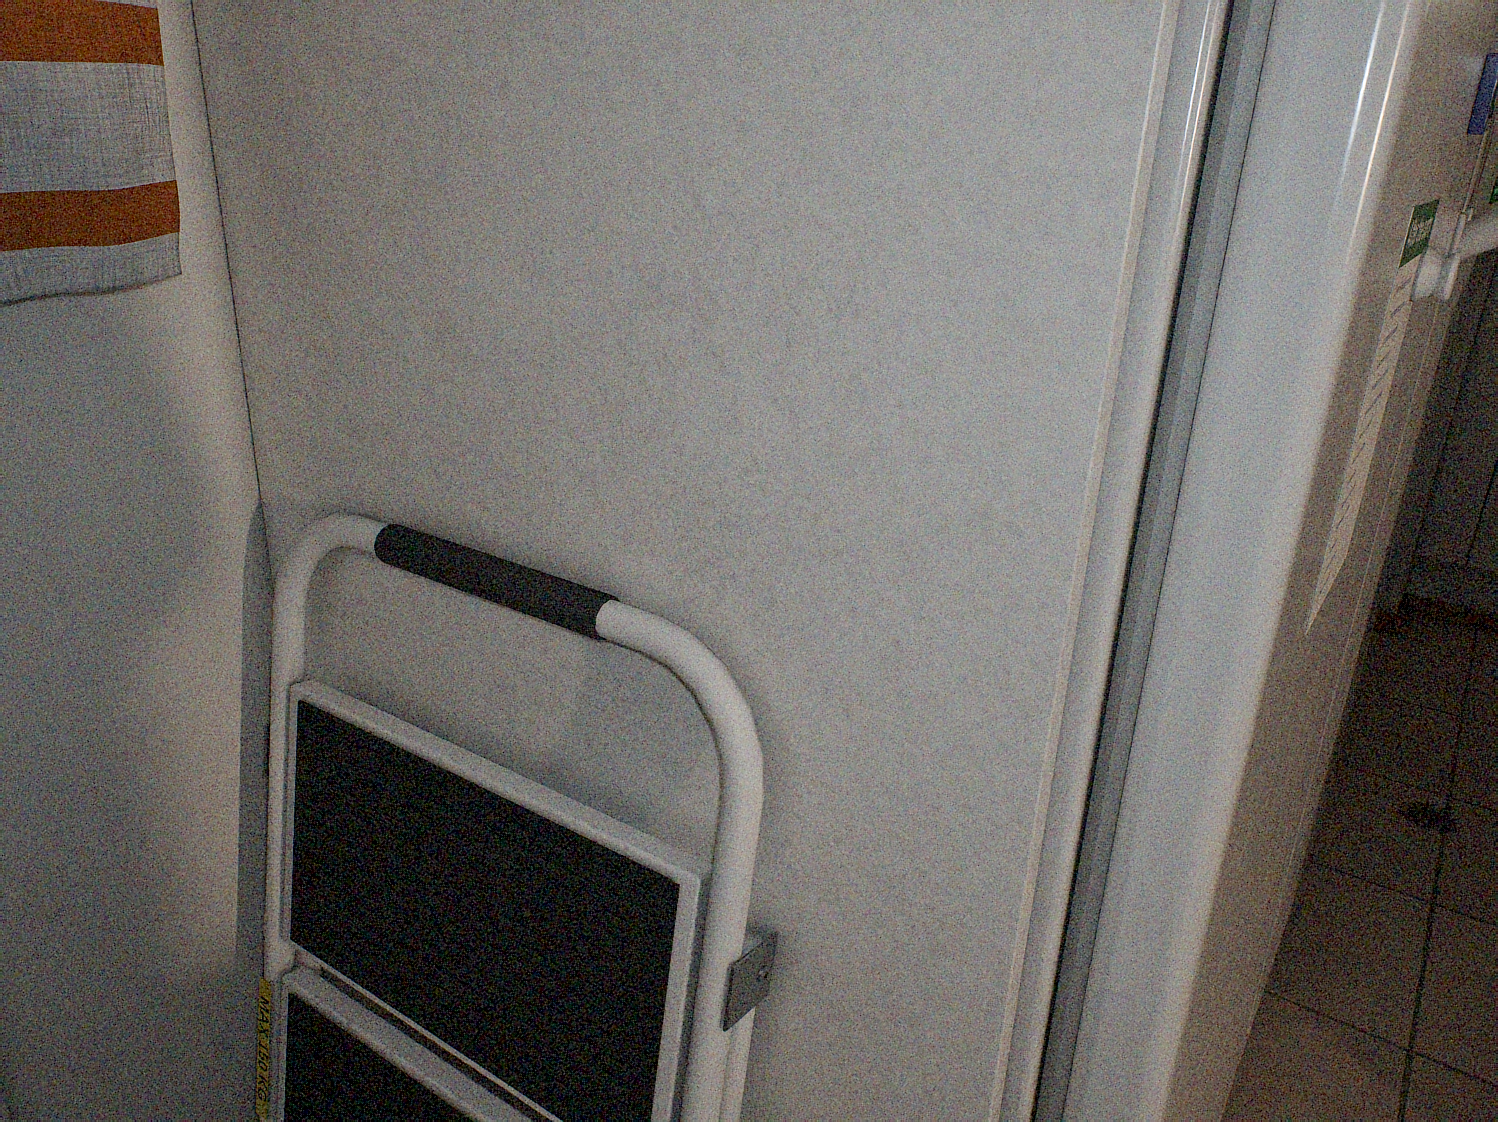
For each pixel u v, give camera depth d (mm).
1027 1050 573
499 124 565
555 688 668
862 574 519
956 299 454
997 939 537
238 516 781
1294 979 1469
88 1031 782
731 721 561
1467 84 584
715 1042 599
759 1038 656
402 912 727
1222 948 612
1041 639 477
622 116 521
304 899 789
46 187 578
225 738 816
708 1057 601
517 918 668
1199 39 397
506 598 633
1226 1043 878
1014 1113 590
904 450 488
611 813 673
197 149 698
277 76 649
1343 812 1832
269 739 795
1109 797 514
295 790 777
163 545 741
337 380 701
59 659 702
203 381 737
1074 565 459
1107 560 472
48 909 736
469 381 633
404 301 644
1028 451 456
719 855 575
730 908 579
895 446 490
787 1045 644
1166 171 416
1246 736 469
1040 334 439
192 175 700
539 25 533
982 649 495
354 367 687
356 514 731
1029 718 491
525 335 597
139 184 617
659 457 569
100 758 740
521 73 547
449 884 698
